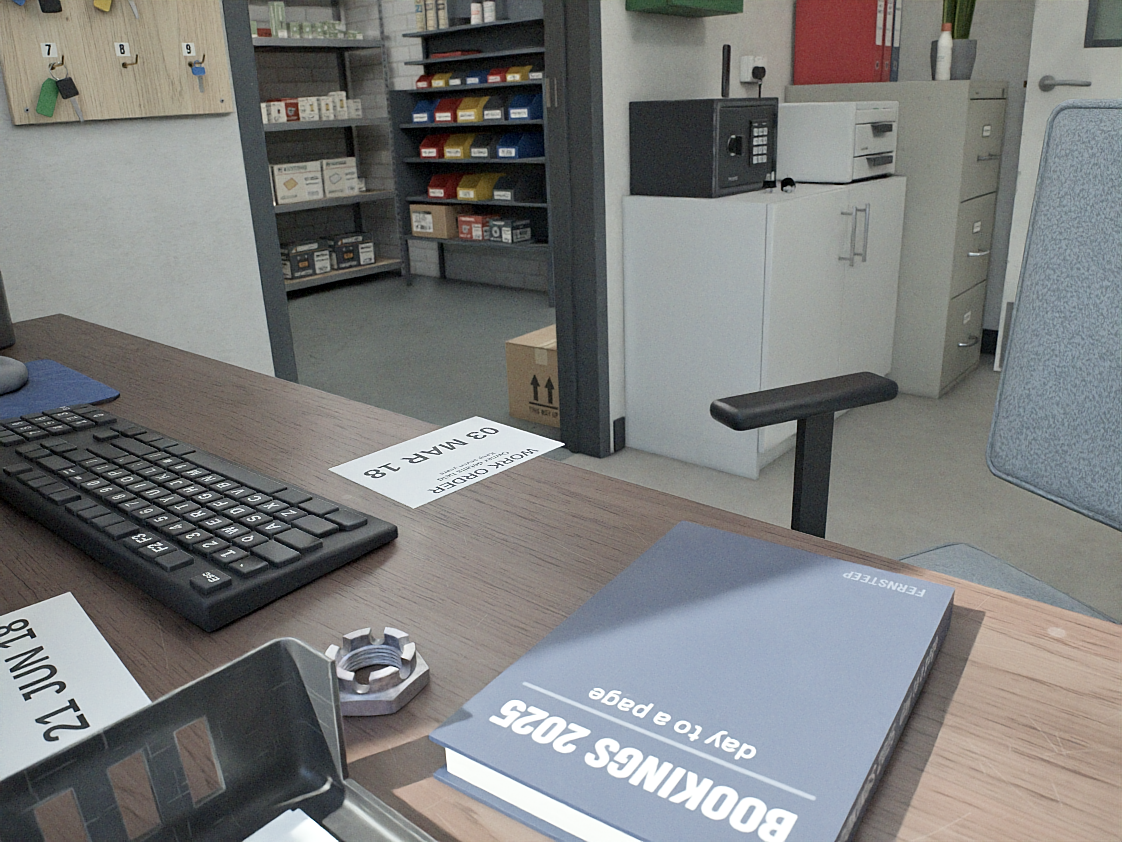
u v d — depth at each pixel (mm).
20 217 1274
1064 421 914
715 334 2315
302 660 323
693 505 568
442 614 456
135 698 394
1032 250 935
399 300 4811
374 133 5461
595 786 306
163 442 671
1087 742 342
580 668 372
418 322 4287
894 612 401
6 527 573
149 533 505
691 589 429
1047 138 911
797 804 293
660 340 2439
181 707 297
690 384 2415
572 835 309
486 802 327
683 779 307
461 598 470
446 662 416
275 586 468
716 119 2182
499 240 4677
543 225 4746
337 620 454
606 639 391
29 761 354
